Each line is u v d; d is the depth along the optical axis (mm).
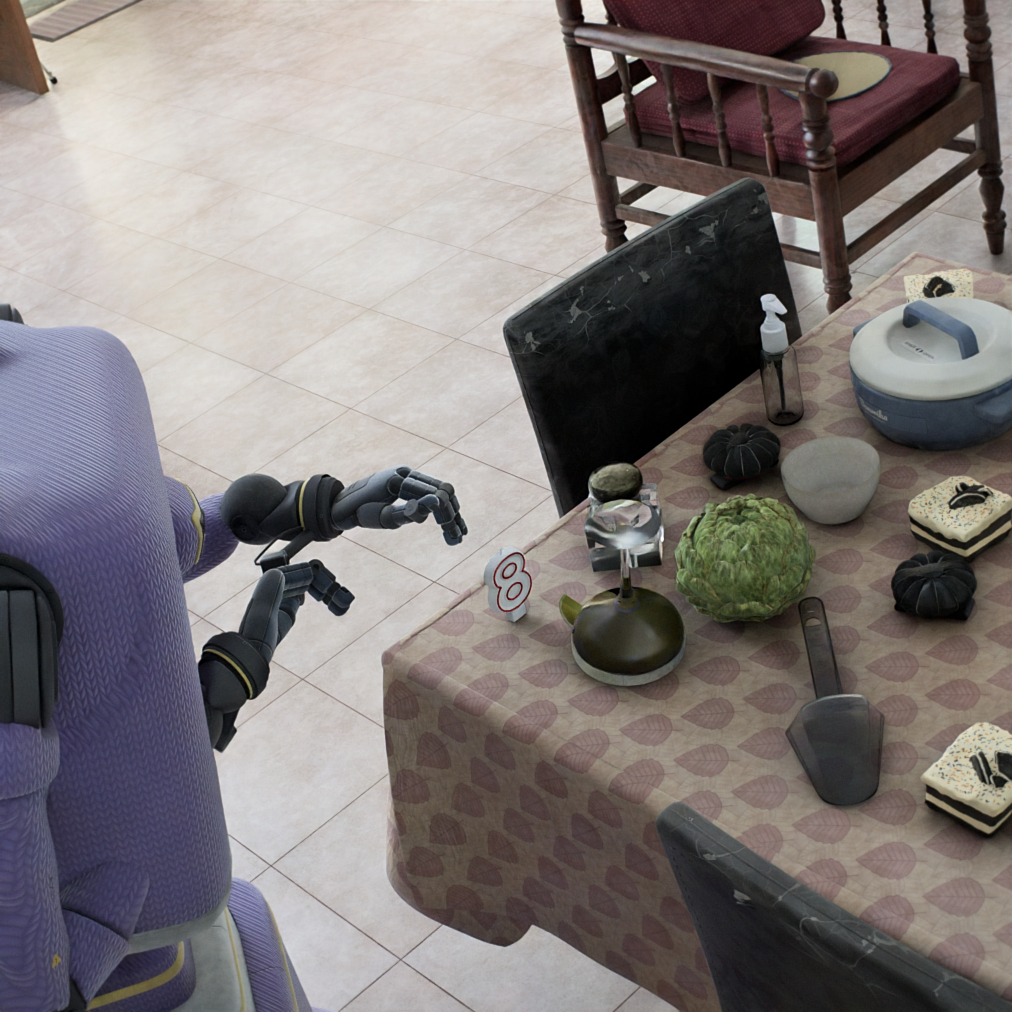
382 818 2664
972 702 1508
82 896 1423
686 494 1855
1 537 1285
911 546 1703
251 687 1552
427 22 5655
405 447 3521
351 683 2947
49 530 1306
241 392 3856
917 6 4917
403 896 1987
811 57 3518
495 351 3761
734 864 1179
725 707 1574
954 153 4090
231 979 1723
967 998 1043
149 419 1519
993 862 1356
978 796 1359
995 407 1754
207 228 4644
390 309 4025
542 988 2326
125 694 1367
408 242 4298
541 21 5430
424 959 2412
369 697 2907
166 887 1469
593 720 1598
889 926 1330
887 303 2087
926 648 1578
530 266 4052
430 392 3678
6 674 1219
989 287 2069
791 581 1614
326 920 2512
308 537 1733
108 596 1328
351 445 3572
